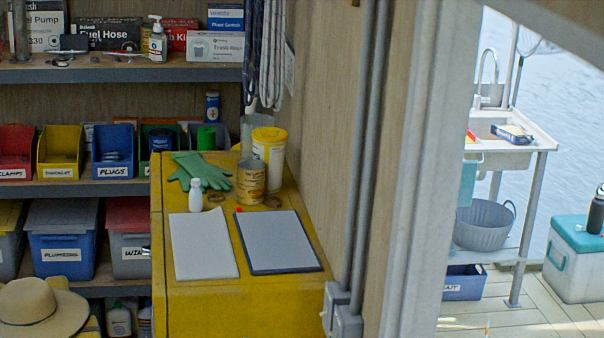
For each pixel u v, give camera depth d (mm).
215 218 2113
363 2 1583
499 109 4102
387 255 1454
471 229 3851
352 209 1644
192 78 2690
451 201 1385
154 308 1783
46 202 3035
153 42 2679
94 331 2486
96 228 3108
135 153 3063
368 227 1581
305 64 2200
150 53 2704
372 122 1467
